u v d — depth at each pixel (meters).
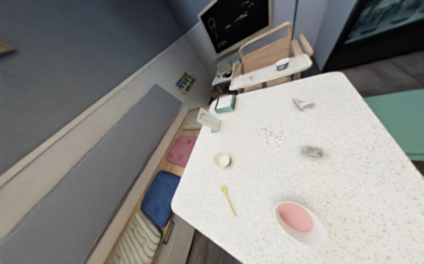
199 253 0.764
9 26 0.452
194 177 0.388
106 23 0.726
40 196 0.501
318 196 0.210
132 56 0.861
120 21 0.796
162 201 0.669
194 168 0.414
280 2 1.006
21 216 0.462
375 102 0.449
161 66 1.087
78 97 0.612
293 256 0.184
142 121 0.863
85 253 0.575
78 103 0.611
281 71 0.462
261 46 1.390
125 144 0.757
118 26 0.785
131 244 0.600
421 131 0.344
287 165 0.267
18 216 0.457
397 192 0.171
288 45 0.612
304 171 0.244
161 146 1.027
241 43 1.340
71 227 0.543
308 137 0.281
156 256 0.533
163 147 1.046
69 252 0.533
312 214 0.179
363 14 0.736
